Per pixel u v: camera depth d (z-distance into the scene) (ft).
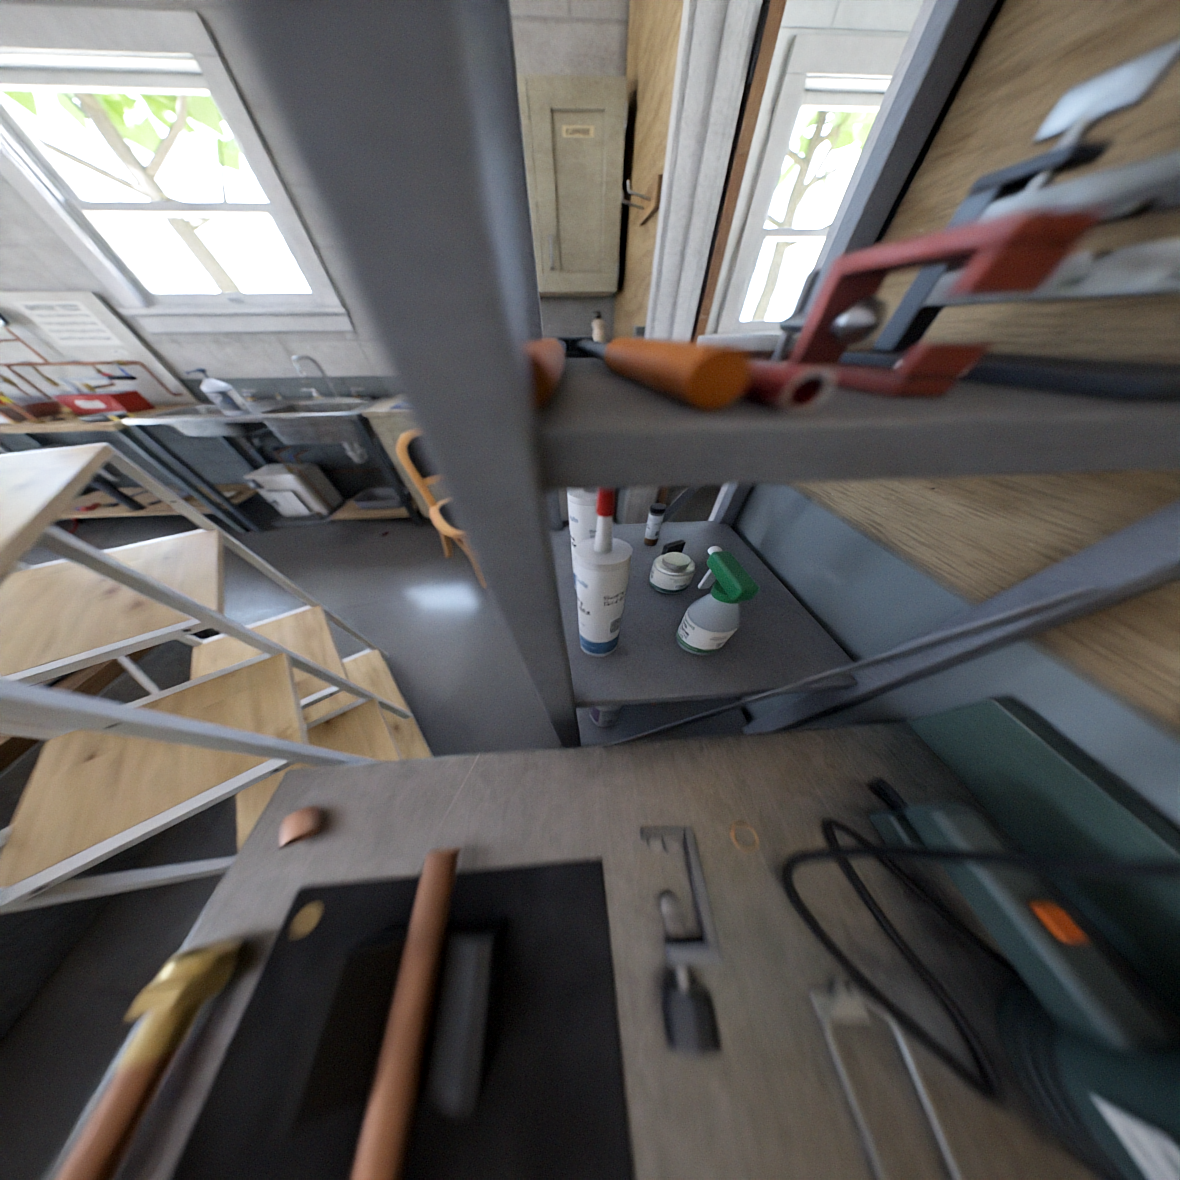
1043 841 0.798
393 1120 0.487
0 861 1.209
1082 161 0.508
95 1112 0.528
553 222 4.190
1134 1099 0.469
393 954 0.632
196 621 1.606
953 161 0.921
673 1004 0.608
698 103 2.484
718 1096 0.574
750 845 0.851
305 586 5.638
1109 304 0.687
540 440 0.334
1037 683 0.844
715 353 0.336
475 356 0.238
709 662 1.316
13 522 1.073
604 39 3.671
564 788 0.960
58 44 3.459
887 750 1.038
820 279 1.245
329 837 0.872
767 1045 0.614
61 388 5.996
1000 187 0.581
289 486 6.834
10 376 5.791
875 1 3.600
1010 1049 0.597
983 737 0.900
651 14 2.947
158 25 3.415
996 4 0.811
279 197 4.393
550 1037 0.615
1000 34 0.809
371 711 2.716
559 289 4.734
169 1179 0.515
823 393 0.358
